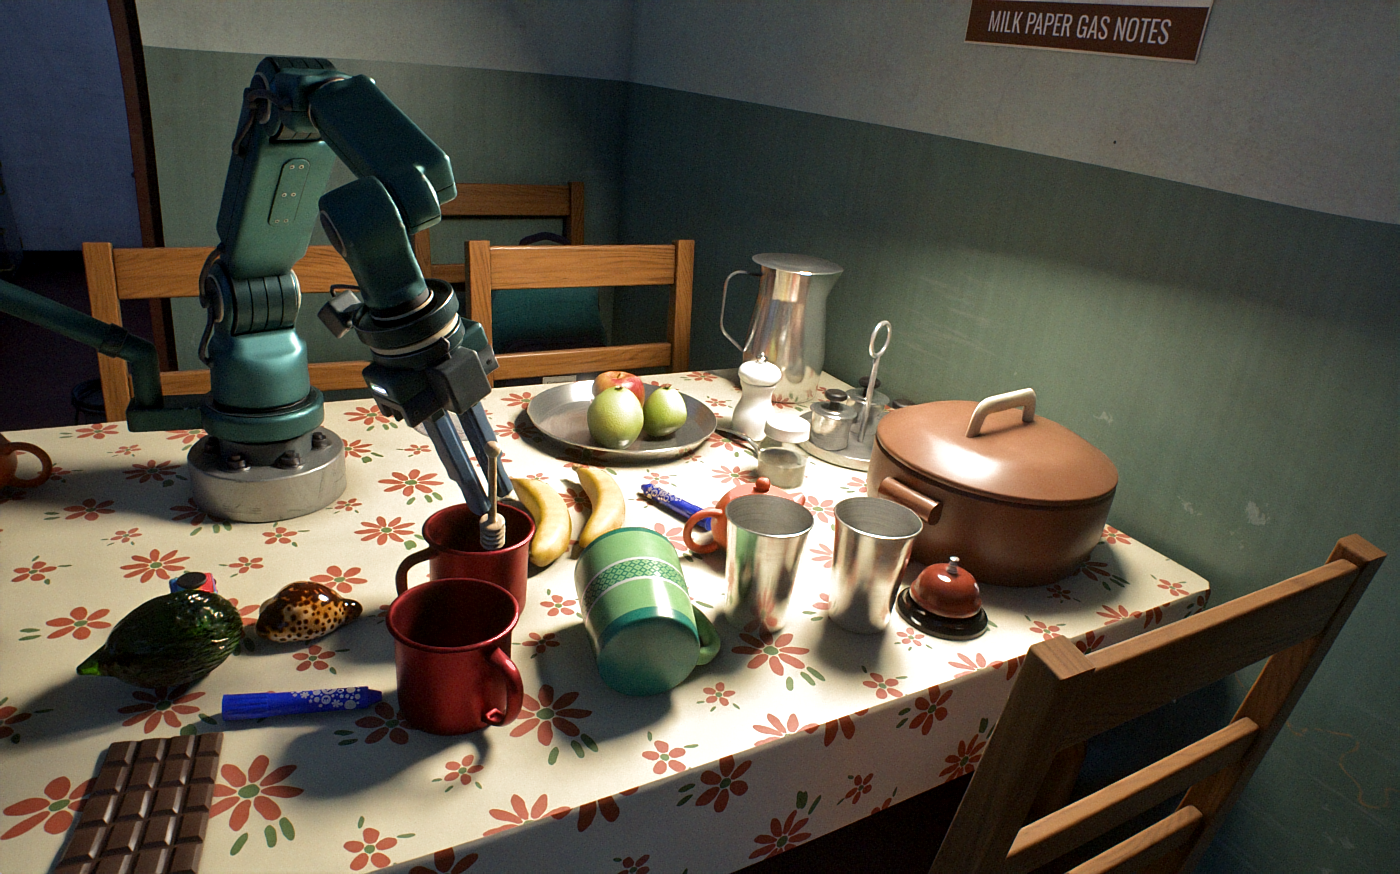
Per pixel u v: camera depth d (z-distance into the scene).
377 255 0.557
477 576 0.704
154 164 1.619
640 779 0.601
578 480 1.006
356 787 0.566
